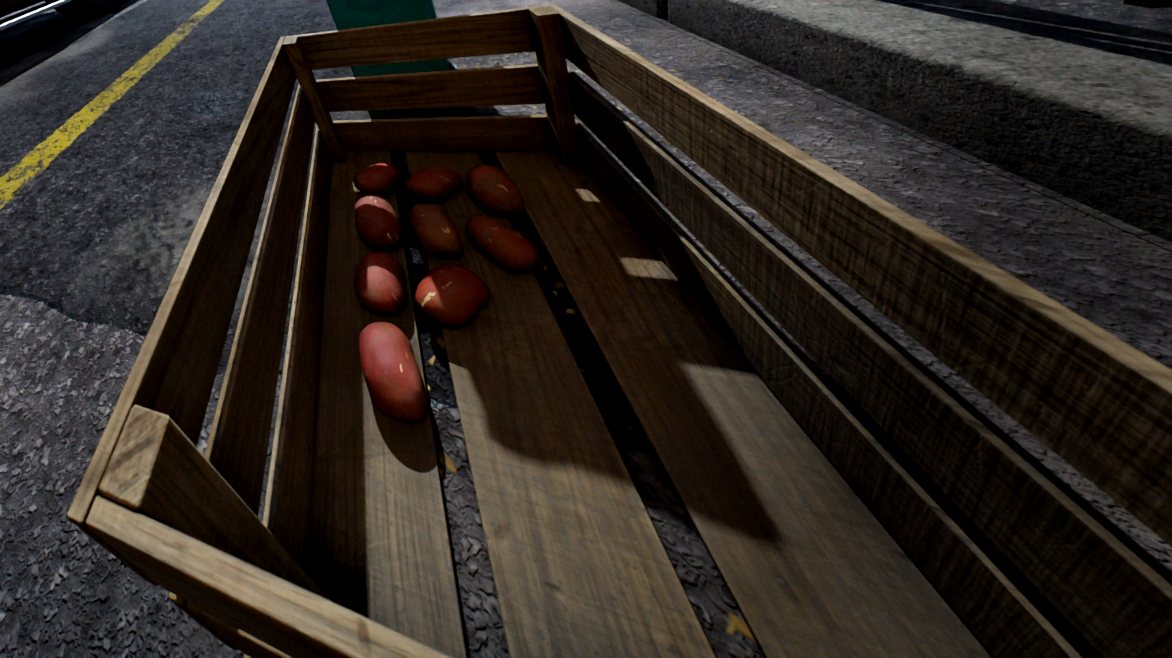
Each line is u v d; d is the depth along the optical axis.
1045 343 0.130
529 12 0.449
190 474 0.162
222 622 0.158
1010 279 0.138
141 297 0.481
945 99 0.400
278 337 0.303
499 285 0.384
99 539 0.142
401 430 0.303
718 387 0.282
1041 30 0.397
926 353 0.276
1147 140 0.295
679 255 0.335
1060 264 0.302
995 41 0.398
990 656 0.180
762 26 0.574
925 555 0.196
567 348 0.325
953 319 0.153
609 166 0.417
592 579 0.223
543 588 0.225
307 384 0.324
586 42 0.382
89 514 0.140
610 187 0.432
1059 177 0.342
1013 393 0.142
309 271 0.400
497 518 0.252
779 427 0.258
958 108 0.393
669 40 0.712
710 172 0.265
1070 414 0.129
